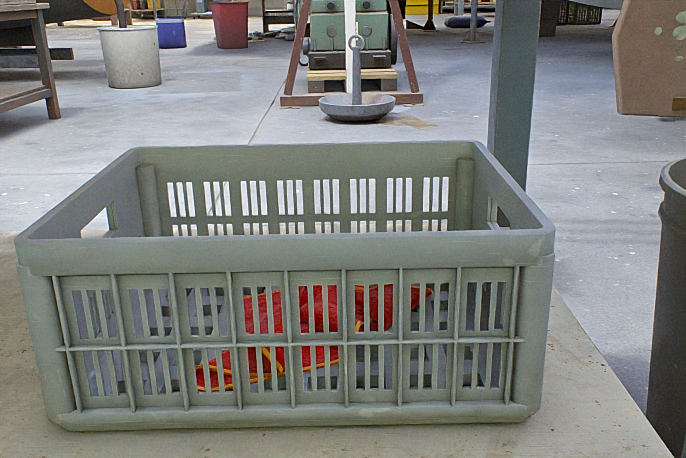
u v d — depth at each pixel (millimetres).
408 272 490
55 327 501
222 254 477
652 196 1799
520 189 572
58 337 505
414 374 588
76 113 3158
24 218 1734
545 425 537
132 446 523
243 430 538
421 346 512
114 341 510
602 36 6530
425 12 11475
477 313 502
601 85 3634
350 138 2545
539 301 492
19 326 713
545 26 6637
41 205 1834
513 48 878
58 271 481
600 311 1189
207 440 528
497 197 627
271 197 766
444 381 577
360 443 520
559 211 1700
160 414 525
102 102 3445
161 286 494
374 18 3745
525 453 506
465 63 4732
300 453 511
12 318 730
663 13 1654
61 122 2954
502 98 901
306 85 3886
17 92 2774
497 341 503
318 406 527
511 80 892
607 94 3355
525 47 877
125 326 505
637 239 1509
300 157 749
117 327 506
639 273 1337
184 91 3754
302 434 532
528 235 472
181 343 506
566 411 554
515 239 474
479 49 5643
